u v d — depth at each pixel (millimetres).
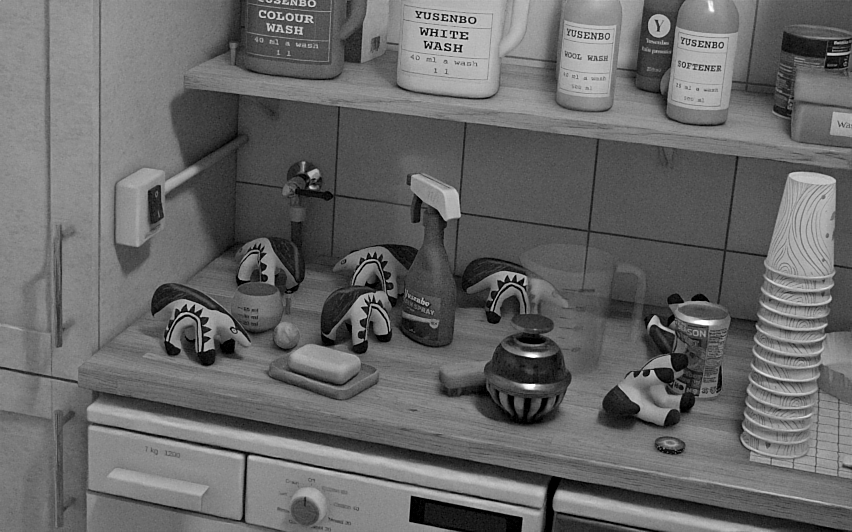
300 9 2024
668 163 2192
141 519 1959
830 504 1684
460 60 1976
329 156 2355
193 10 2151
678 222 2217
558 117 1921
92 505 1976
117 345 2006
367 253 2206
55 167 1928
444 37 1974
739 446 1811
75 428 2025
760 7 2102
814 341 1741
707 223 2205
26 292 2001
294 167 2370
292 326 2013
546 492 1795
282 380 1920
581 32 1924
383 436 1828
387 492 1835
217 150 2283
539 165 2257
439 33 1975
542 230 2283
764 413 1775
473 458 1800
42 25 1889
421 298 2045
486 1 1953
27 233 1976
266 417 1870
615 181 2229
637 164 2212
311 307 2176
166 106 2105
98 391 2023
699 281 2231
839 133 1843
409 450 1866
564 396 1924
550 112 1944
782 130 1916
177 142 2160
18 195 1965
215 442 1892
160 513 1948
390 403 1876
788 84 1969
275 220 2412
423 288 2041
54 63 1889
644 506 1759
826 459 1787
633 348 2091
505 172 2276
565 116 1927
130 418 1921
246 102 2373
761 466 1763
